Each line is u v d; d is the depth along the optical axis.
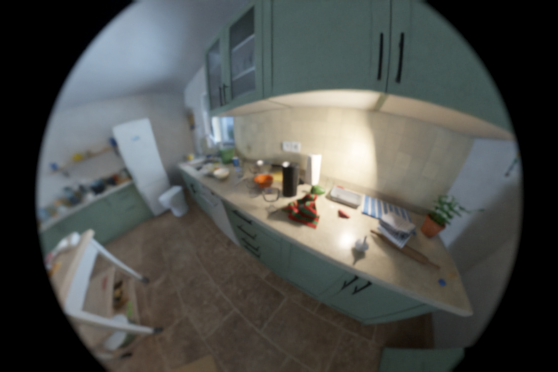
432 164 0.375
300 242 0.437
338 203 0.651
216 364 0.373
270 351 0.505
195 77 1.232
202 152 2.159
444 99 0.127
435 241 0.328
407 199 0.549
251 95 0.564
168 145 1.939
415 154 0.427
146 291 0.681
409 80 0.171
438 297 0.149
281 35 0.294
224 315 0.714
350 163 0.720
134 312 0.400
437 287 0.175
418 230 0.411
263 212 0.590
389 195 0.621
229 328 0.627
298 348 0.521
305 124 0.779
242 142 1.278
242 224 0.882
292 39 0.289
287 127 0.875
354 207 0.602
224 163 1.349
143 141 1.180
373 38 0.155
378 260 0.330
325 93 0.391
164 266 0.990
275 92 0.481
